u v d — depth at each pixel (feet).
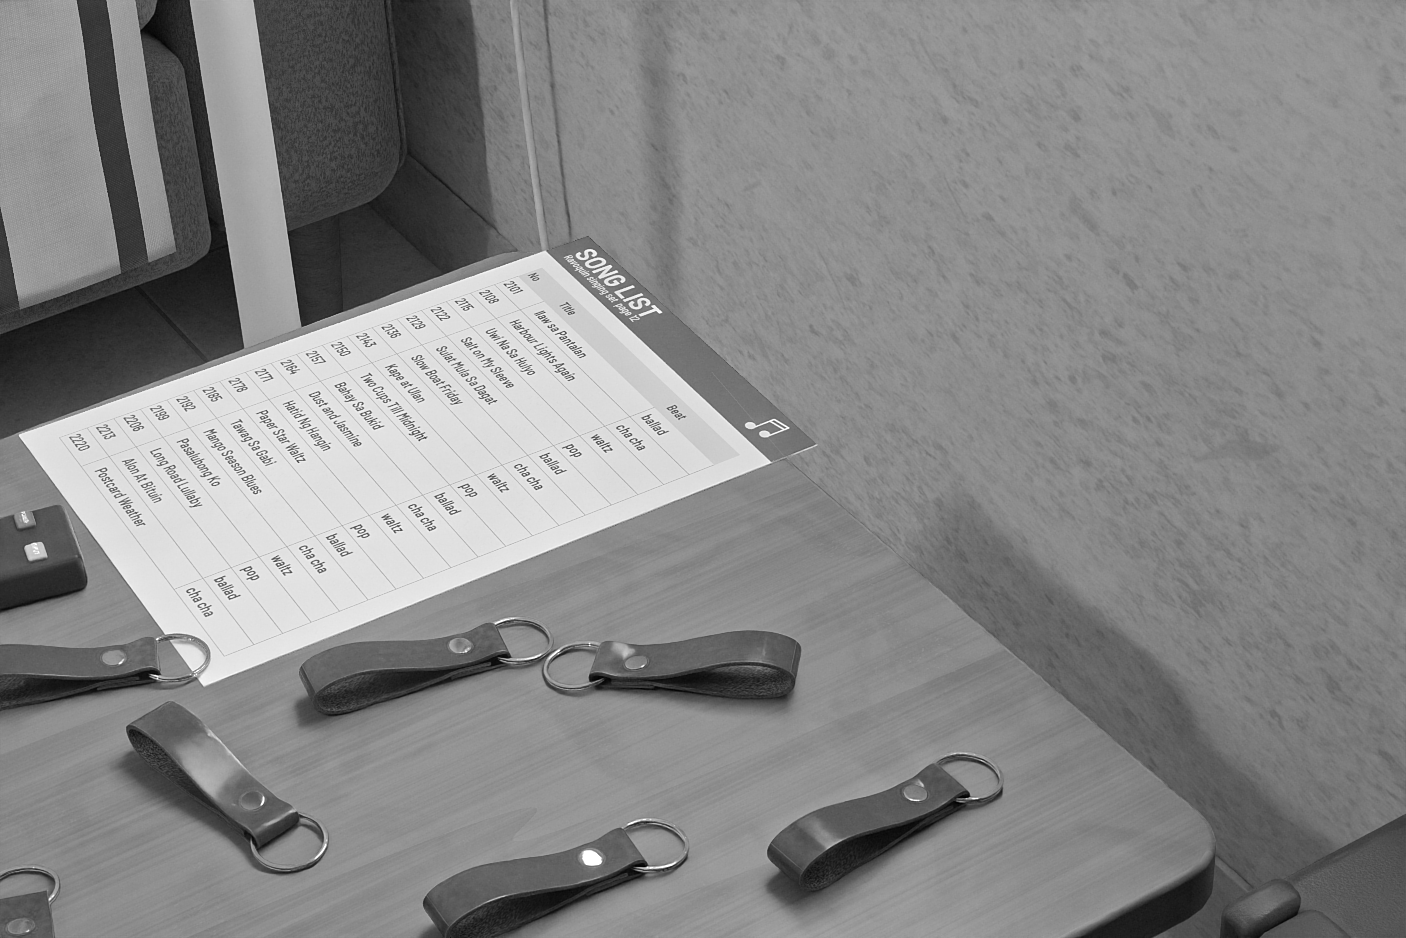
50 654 4.164
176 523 4.453
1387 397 4.625
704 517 4.418
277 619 4.269
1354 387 4.684
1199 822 3.877
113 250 6.563
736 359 6.442
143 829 3.946
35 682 4.175
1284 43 4.533
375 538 4.406
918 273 5.674
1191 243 4.910
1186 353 5.031
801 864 3.771
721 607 4.254
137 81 6.391
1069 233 5.198
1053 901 3.777
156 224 6.597
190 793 3.982
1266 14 4.544
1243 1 4.579
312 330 4.842
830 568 4.313
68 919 3.822
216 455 4.582
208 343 7.412
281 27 6.566
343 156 6.820
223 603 4.302
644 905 3.800
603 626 4.232
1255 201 4.728
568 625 4.237
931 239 5.591
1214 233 4.848
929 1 5.312
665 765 4.002
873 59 5.539
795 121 5.864
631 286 4.901
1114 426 5.294
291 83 6.650
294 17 6.572
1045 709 4.059
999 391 5.579
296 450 4.584
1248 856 5.425
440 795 3.974
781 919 3.771
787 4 5.731
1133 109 4.914
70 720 4.121
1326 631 4.977
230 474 4.543
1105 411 5.301
